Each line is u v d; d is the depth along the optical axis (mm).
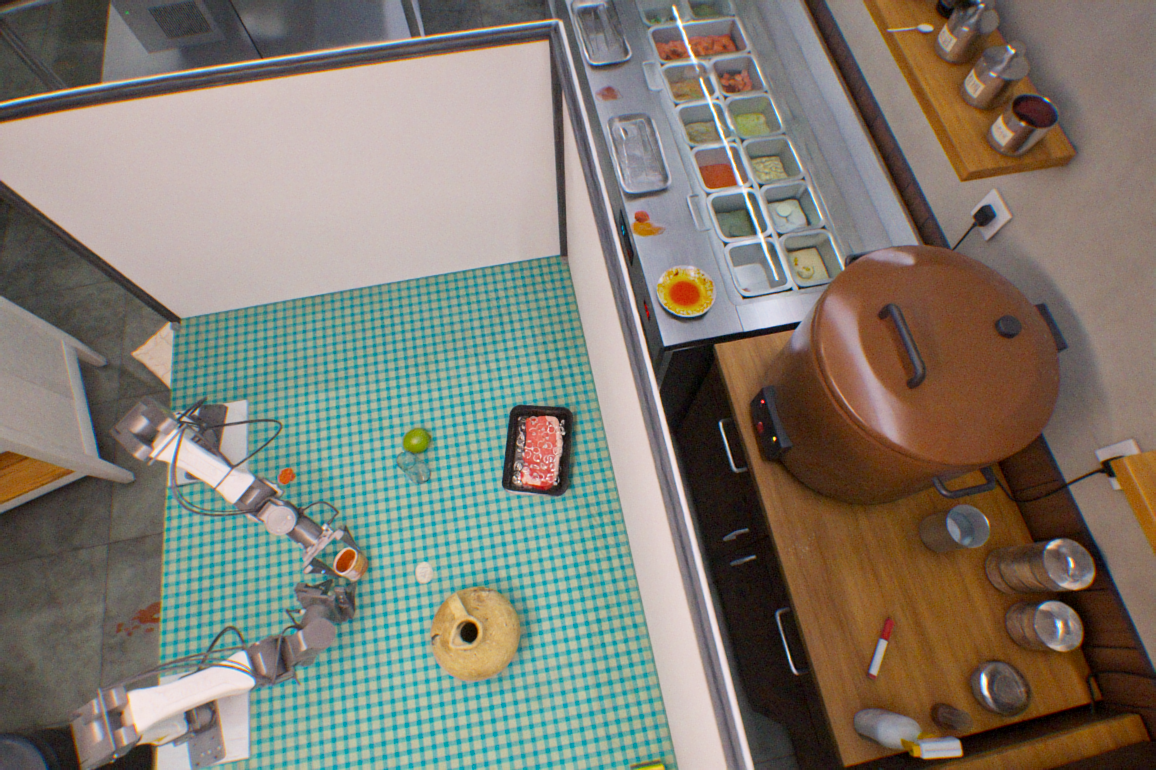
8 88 2947
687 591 698
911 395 1005
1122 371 1082
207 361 1568
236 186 1224
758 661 1738
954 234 1431
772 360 1508
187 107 1035
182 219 1279
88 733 895
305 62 986
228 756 1240
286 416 1516
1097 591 1223
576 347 1589
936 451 994
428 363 1570
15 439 1749
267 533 1414
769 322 1545
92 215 1217
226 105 1048
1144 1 907
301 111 1090
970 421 990
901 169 1573
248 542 1406
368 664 1317
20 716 1963
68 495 2226
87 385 2382
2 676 2005
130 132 1057
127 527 2187
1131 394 1073
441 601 1365
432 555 1400
